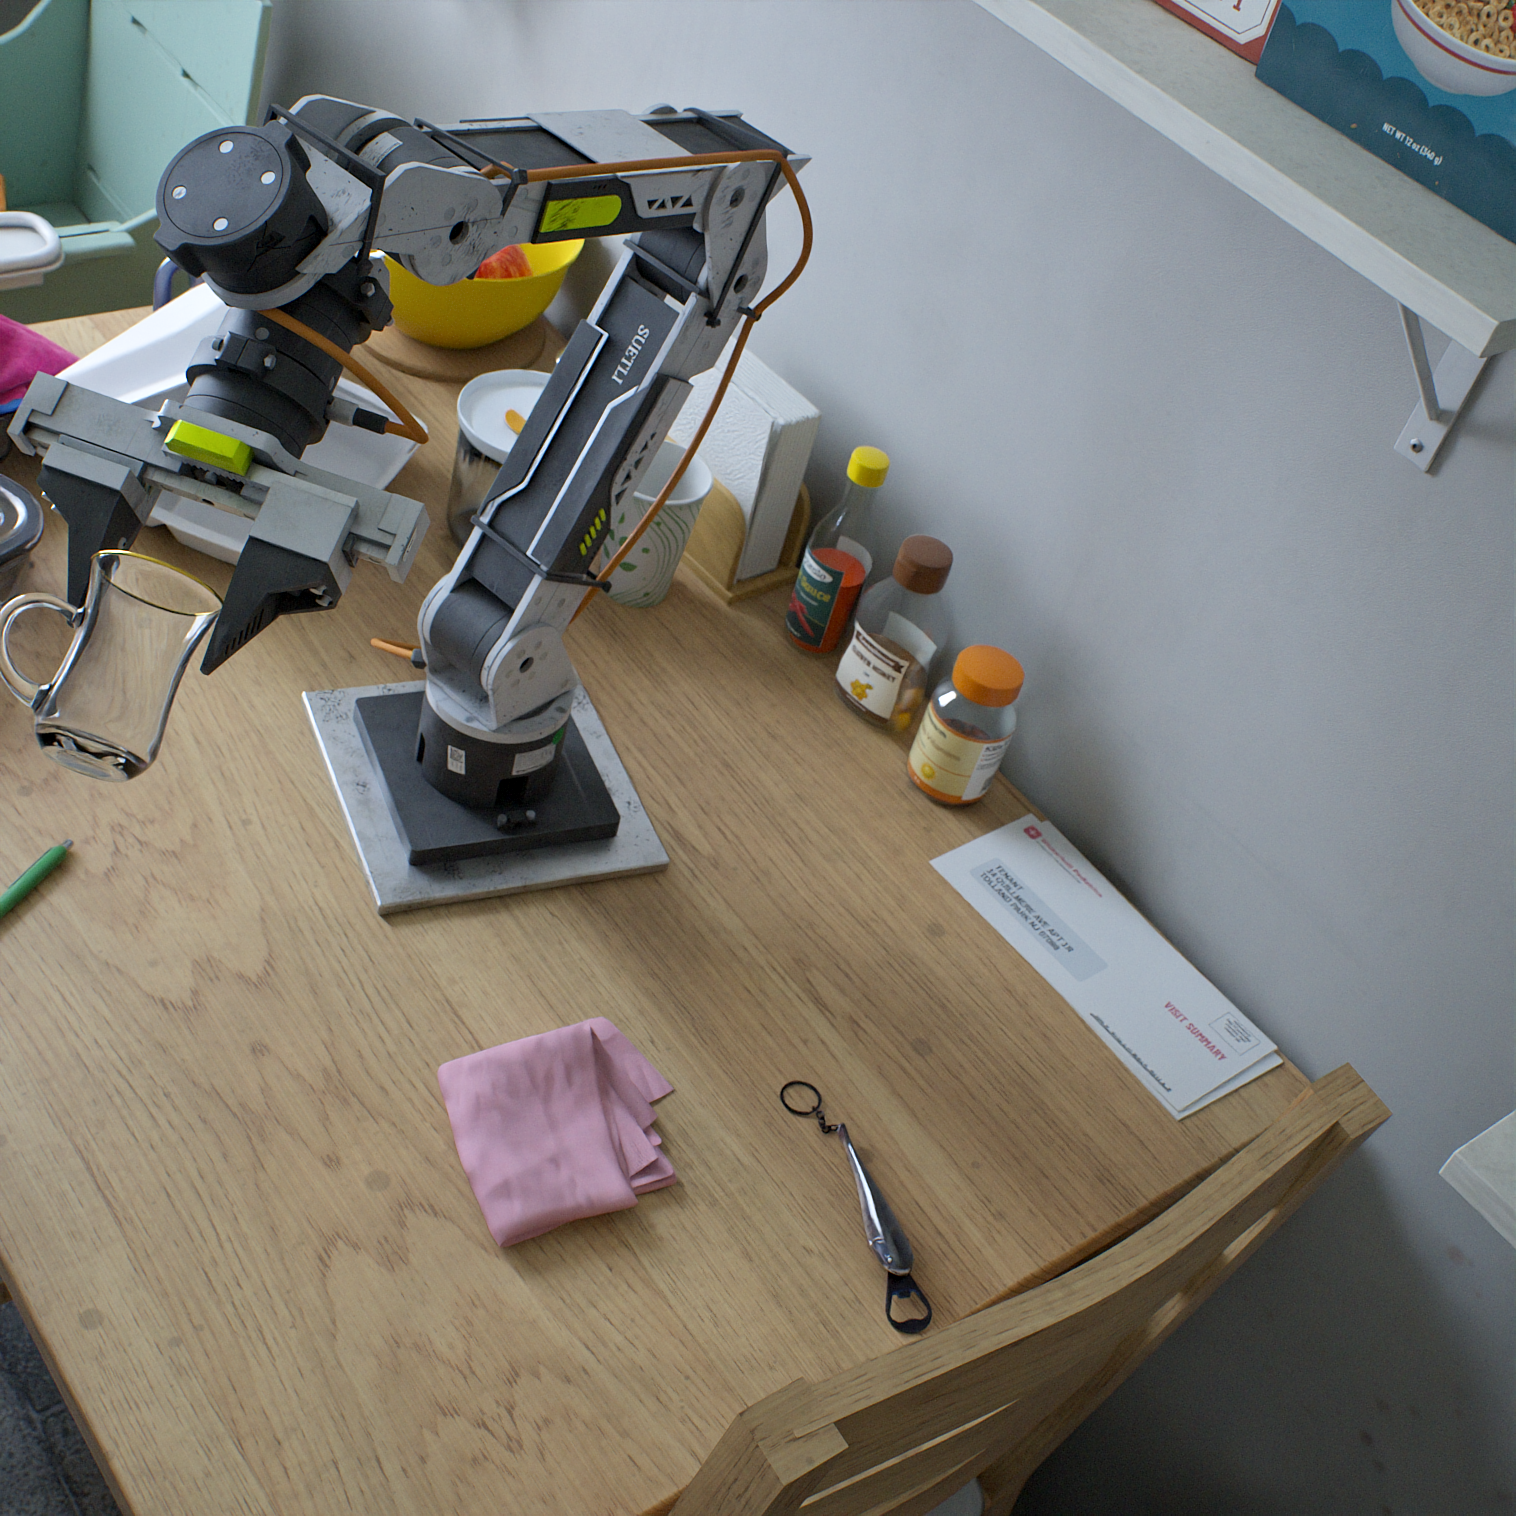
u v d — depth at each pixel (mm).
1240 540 1226
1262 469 1198
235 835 1223
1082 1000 1285
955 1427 899
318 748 1290
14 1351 1724
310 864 1220
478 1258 1046
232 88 1765
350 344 898
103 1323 971
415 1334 1006
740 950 1251
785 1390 808
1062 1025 1269
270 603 859
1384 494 1134
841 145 1411
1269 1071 1282
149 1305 984
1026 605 1393
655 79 1558
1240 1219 982
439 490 1529
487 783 1239
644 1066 1164
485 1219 1055
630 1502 967
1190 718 1300
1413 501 1120
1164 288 1218
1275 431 1182
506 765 1230
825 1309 1073
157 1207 1024
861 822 1365
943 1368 835
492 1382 997
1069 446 1318
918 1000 1255
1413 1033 1227
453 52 1778
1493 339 826
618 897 1260
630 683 1415
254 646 1352
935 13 1304
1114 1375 1194
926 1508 1092
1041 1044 1253
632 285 1118
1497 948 1160
